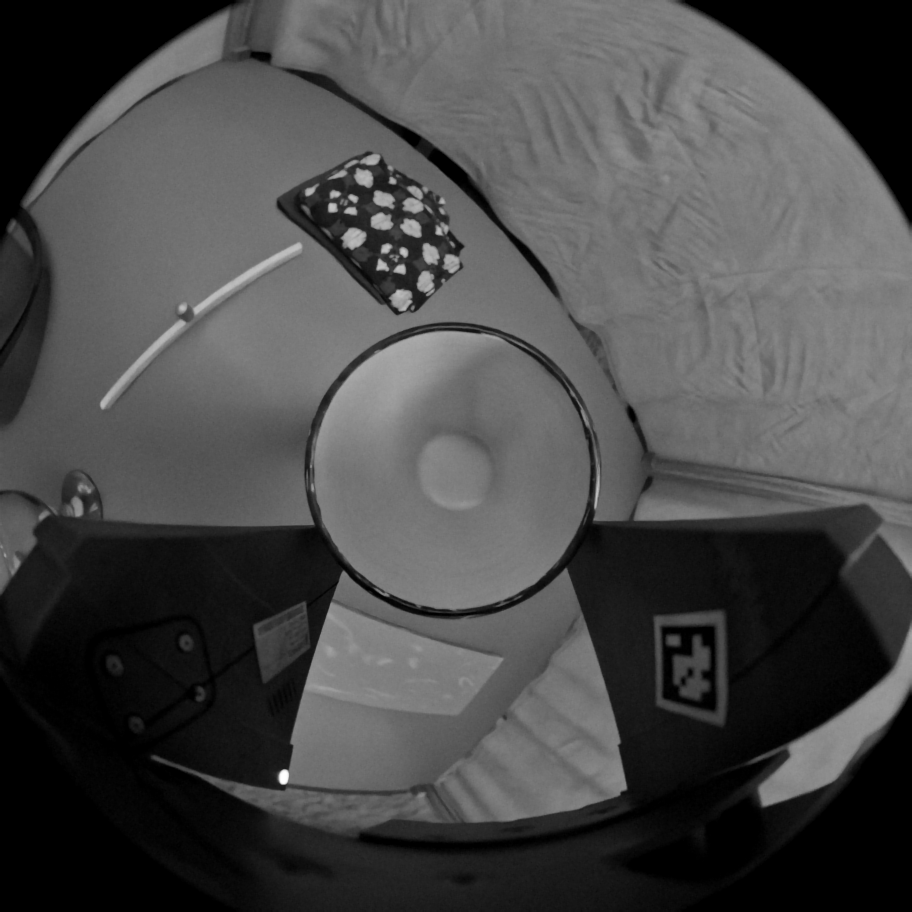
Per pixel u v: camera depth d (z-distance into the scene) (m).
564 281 0.391
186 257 0.168
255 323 0.226
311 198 0.192
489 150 0.255
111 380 0.147
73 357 0.108
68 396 0.112
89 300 0.106
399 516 0.134
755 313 0.224
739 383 0.306
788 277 0.140
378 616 0.326
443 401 0.140
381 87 0.173
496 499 0.172
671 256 0.242
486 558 0.112
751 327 0.242
